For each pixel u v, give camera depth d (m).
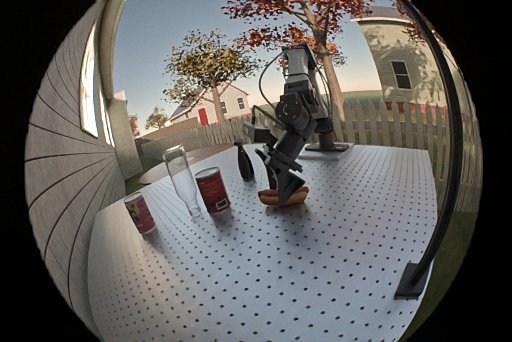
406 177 0.385
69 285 0.108
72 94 0.627
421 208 0.252
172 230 0.468
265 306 0.208
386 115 1.225
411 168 0.413
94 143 1.581
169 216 0.555
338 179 0.516
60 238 0.219
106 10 0.711
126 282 0.264
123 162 6.357
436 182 0.930
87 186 0.858
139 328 0.143
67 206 0.397
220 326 0.179
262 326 0.172
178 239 0.422
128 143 6.439
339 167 0.591
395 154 0.543
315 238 0.324
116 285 0.246
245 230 0.409
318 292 0.207
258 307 0.208
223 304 0.223
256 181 0.664
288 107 0.353
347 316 0.144
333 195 0.445
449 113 0.063
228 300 0.230
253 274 0.278
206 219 0.493
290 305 0.199
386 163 0.506
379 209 0.326
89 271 0.265
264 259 0.309
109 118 5.645
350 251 0.260
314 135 1.925
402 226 0.247
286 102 0.357
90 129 1.700
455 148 0.062
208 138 3.689
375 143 1.418
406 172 0.407
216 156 1.226
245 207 0.510
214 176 0.484
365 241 0.265
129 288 0.246
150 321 0.171
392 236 0.240
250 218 0.452
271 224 0.408
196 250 0.370
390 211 0.303
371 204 0.354
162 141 6.769
